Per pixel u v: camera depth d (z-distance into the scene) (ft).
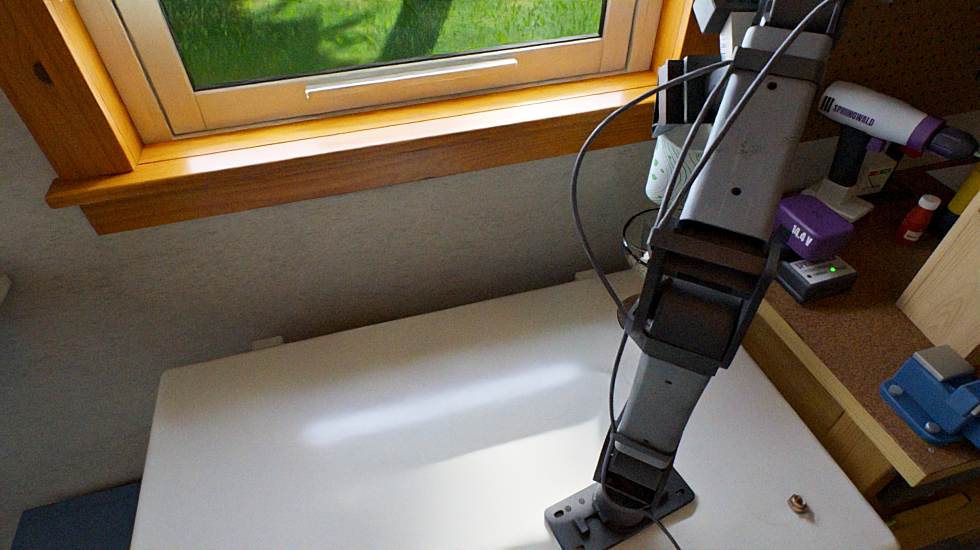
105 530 3.581
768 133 1.301
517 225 3.301
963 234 2.501
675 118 2.017
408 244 3.175
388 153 2.561
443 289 3.501
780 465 2.452
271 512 2.357
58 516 3.655
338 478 2.460
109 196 2.345
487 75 2.828
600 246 3.621
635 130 2.996
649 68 3.028
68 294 2.802
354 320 3.476
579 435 2.583
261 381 2.852
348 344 3.016
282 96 2.624
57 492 3.841
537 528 2.281
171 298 2.988
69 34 2.058
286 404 2.747
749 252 1.256
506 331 3.055
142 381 3.345
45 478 3.708
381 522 2.314
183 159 2.466
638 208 3.477
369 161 2.692
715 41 2.743
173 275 2.893
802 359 2.794
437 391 2.781
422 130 2.601
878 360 2.651
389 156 2.703
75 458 3.653
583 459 2.496
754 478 2.410
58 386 3.195
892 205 3.522
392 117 2.701
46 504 3.898
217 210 2.652
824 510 2.304
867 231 3.343
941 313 2.651
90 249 2.667
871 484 2.579
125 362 3.207
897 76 3.199
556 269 3.659
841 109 2.932
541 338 3.013
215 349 3.327
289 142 2.551
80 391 3.266
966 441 2.337
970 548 4.771
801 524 2.264
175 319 3.092
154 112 2.494
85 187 2.323
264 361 2.946
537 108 2.730
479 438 2.585
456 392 2.773
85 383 3.234
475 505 2.356
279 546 2.254
